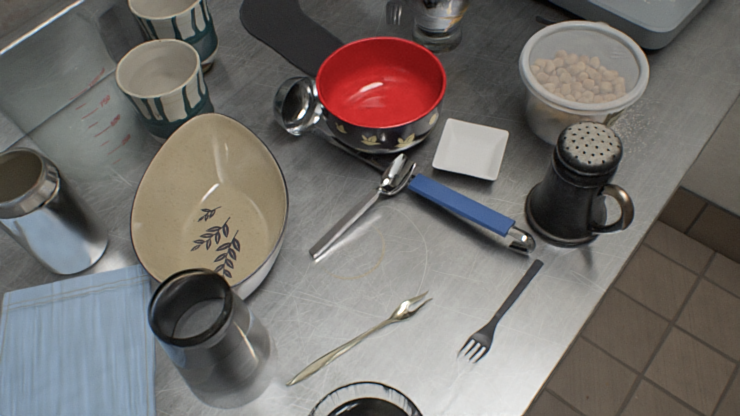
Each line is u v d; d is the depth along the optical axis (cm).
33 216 50.0
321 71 62.2
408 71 66.8
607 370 140.3
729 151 132.5
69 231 53.7
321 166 63.9
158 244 56.5
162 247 56.7
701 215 149.5
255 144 59.4
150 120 60.1
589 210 54.0
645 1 68.9
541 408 136.5
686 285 150.5
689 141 62.9
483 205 57.2
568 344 52.1
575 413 135.5
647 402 136.0
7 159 52.4
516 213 59.4
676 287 150.3
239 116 68.3
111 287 57.2
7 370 53.3
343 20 76.0
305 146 65.4
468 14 75.3
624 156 62.3
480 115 66.4
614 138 50.2
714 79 67.3
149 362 53.0
